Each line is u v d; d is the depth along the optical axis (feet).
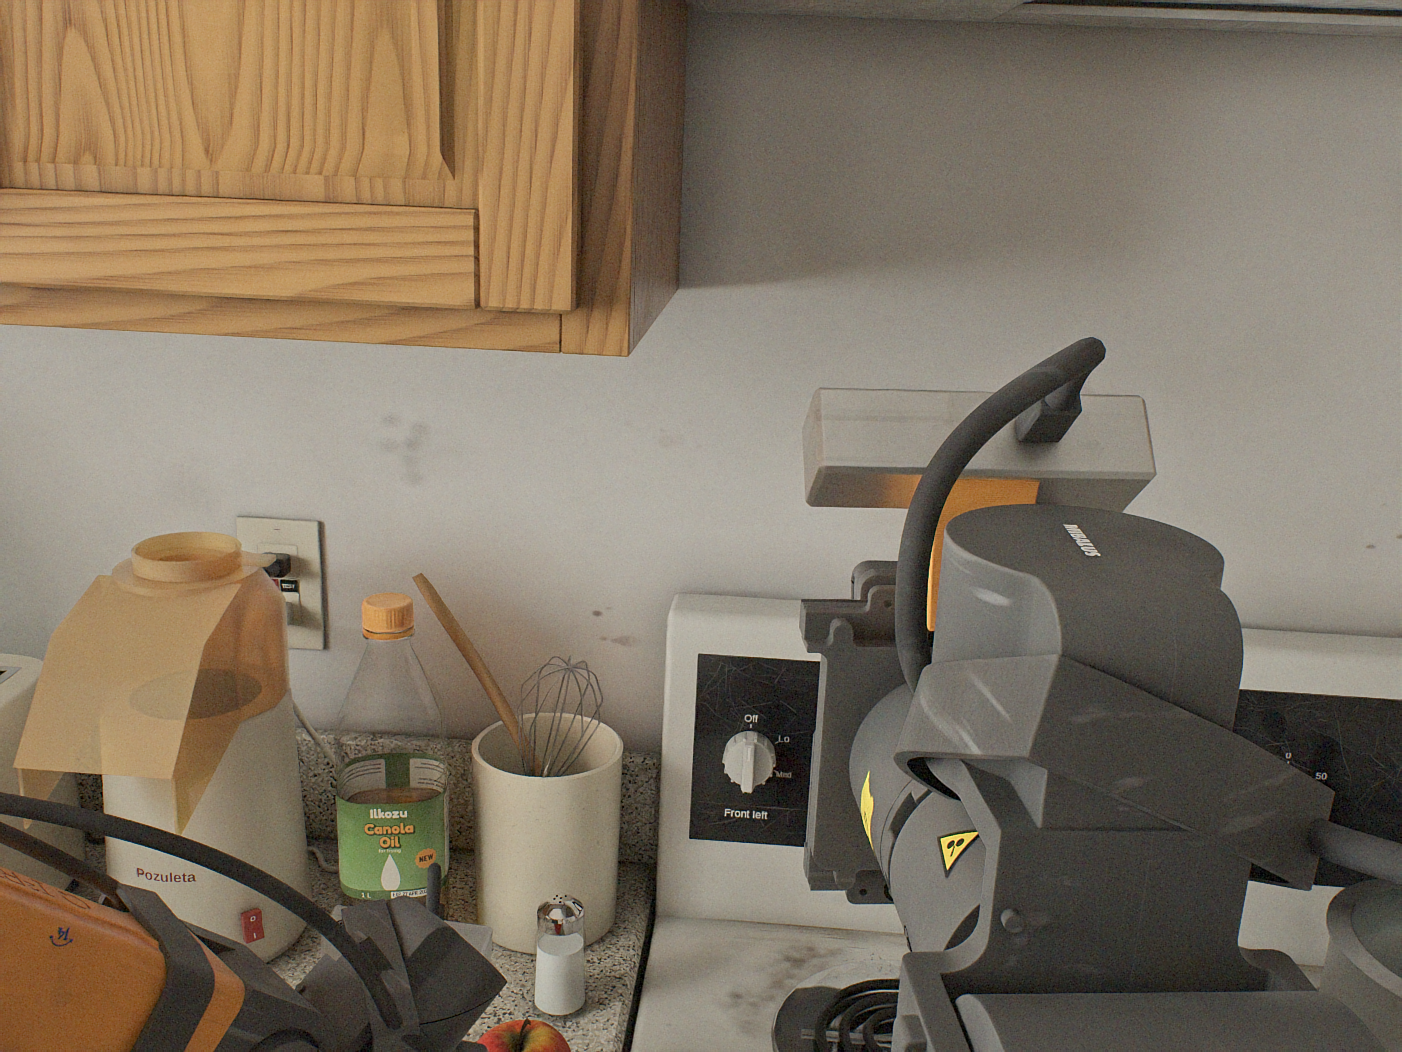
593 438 3.525
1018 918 0.843
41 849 1.747
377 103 2.286
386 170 2.331
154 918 1.782
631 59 2.293
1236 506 3.446
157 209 2.360
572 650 3.702
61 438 3.639
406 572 3.674
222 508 3.662
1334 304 3.284
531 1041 2.782
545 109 2.261
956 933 0.932
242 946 1.988
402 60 2.263
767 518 3.551
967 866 0.967
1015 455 1.155
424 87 2.272
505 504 3.596
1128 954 0.867
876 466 1.141
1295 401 3.359
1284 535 3.458
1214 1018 0.770
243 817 3.150
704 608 3.460
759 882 3.549
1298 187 3.214
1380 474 3.394
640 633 3.672
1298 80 3.146
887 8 2.874
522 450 3.549
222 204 2.349
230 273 2.383
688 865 3.550
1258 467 3.413
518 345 2.450
